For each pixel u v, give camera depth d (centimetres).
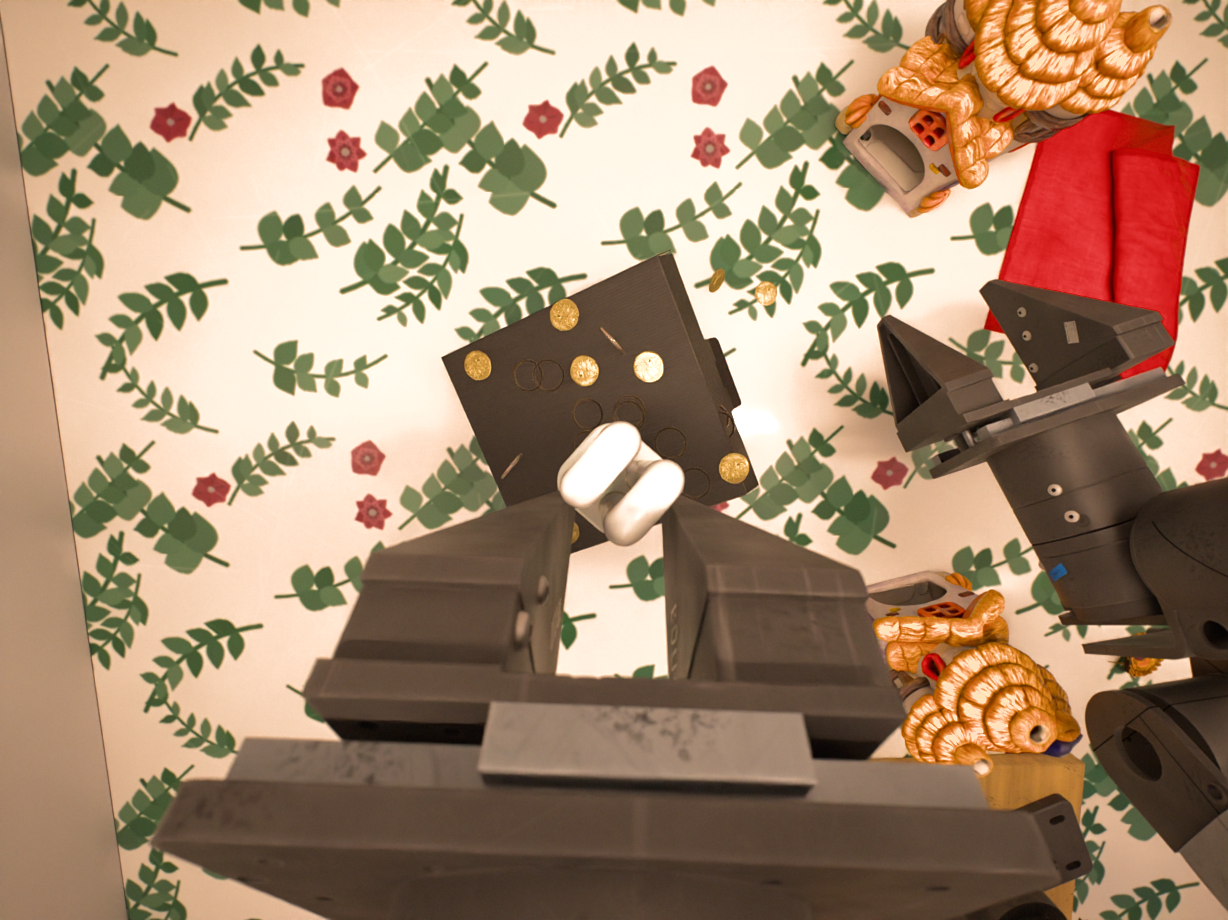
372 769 6.9
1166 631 28.7
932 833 6.0
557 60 40.7
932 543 46.0
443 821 6.0
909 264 43.2
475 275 42.4
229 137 40.7
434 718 7.4
